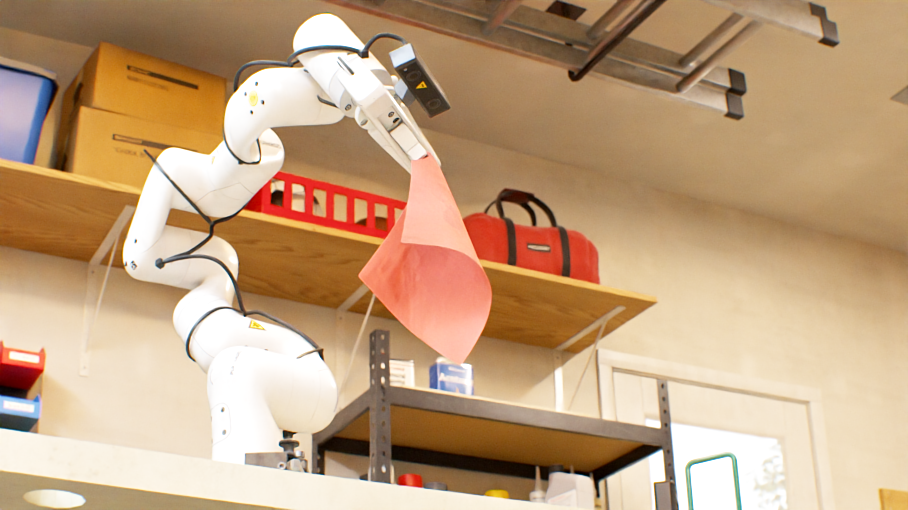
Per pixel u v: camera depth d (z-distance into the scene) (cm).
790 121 441.4
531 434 383.3
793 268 494.8
